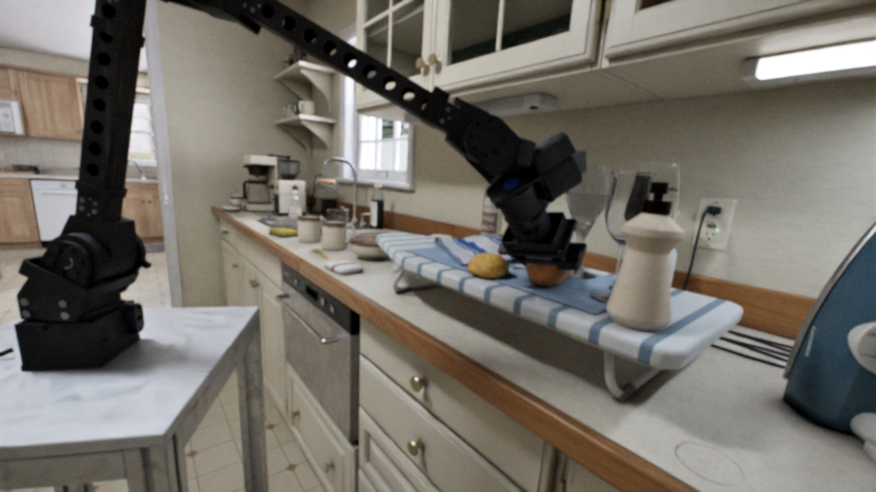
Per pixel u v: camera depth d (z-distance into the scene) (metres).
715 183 0.834
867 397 0.431
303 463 1.520
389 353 0.825
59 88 4.616
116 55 0.443
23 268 0.461
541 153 0.473
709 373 0.579
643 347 0.410
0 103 4.287
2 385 0.455
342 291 0.897
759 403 0.503
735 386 0.544
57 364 0.495
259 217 2.033
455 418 0.661
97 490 1.334
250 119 2.477
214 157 2.391
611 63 0.673
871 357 0.422
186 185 2.326
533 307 0.520
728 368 0.600
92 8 2.998
